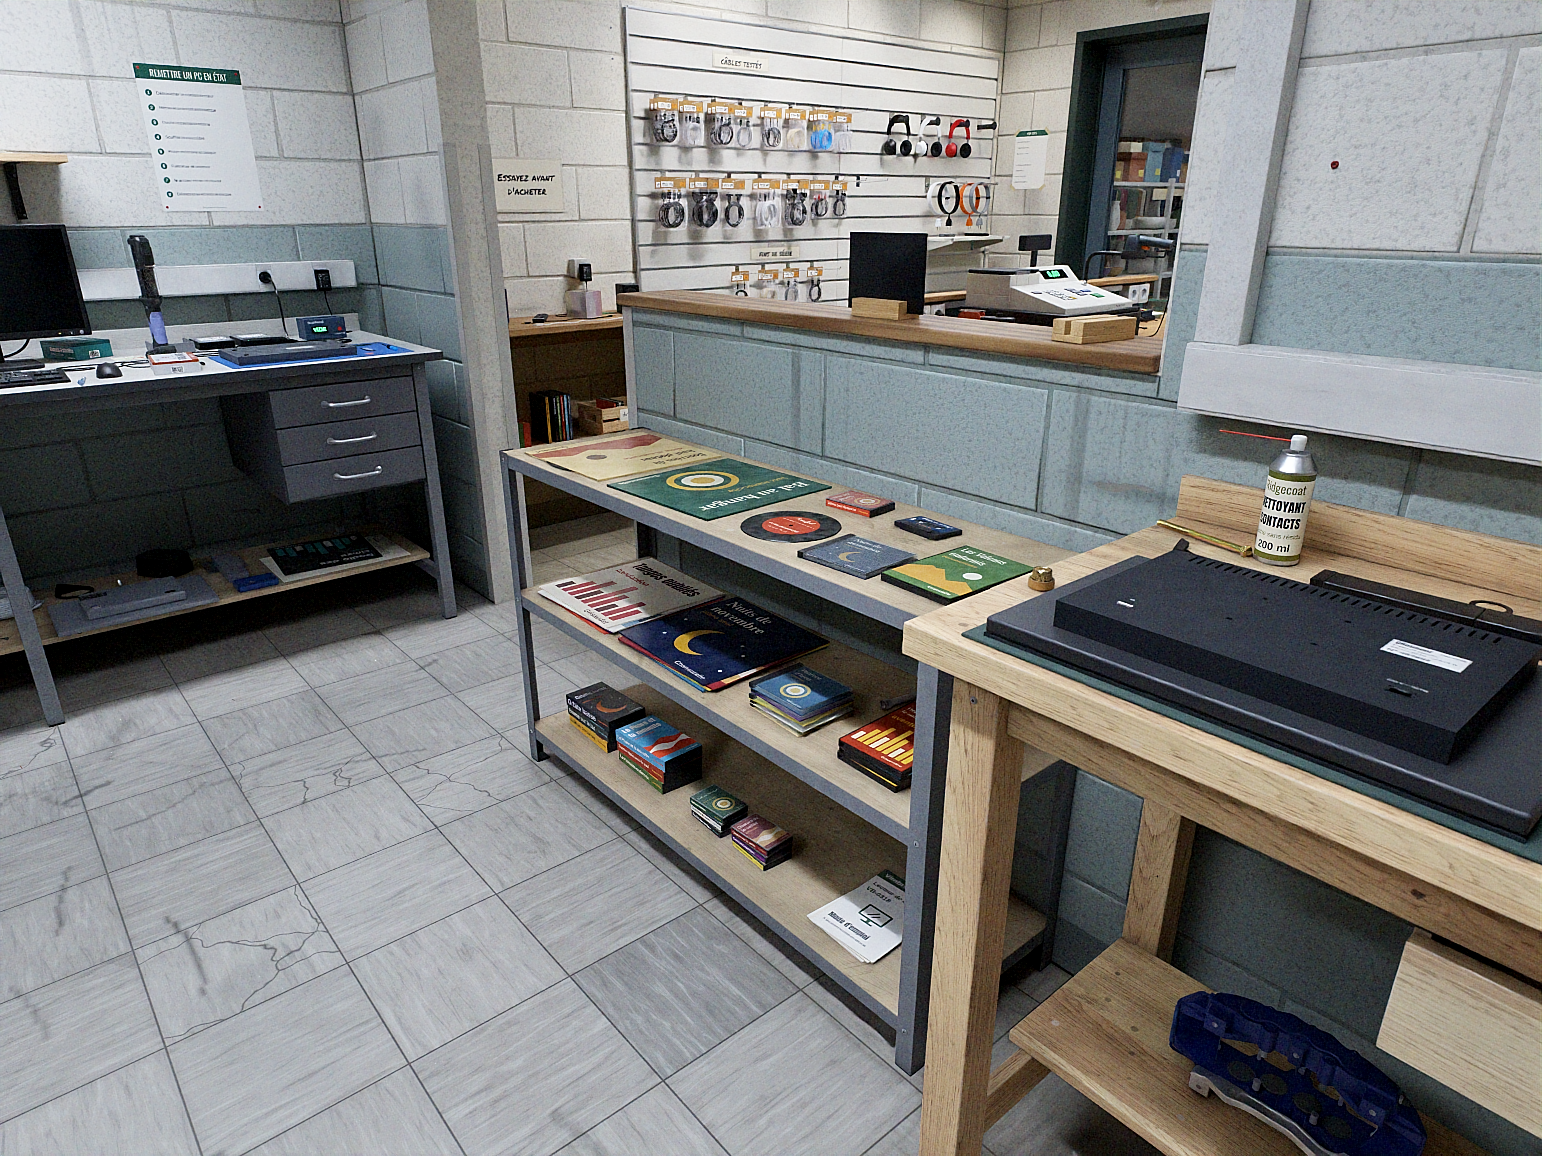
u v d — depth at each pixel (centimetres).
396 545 347.2
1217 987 154.2
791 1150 144.7
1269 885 143.2
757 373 204.5
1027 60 525.0
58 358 288.8
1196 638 86.5
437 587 360.1
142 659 303.7
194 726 264.2
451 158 292.7
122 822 223.0
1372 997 135.3
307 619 332.7
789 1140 146.3
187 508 335.5
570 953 183.1
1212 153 124.9
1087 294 309.8
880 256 180.3
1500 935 70.8
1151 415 139.8
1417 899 74.7
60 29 280.1
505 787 235.7
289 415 281.4
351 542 349.2
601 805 228.4
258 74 314.1
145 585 298.8
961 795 107.4
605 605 219.0
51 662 302.0
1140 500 144.3
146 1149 145.4
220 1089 155.2
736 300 216.3
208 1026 167.2
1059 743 97.6
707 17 409.6
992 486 164.5
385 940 186.6
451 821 222.7
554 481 202.7
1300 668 80.8
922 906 144.3
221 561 324.1
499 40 360.0
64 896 199.0
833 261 492.9
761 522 168.8
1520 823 66.5
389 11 296.4
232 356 277.0
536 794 232.8
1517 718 78.4
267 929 189.6
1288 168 118.7
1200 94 124.3
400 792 233.9
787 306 202.8
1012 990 174.0
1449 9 103.4
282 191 327.7
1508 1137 126.0
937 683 130.8
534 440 399.4
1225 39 120.6
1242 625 89.1
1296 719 78.5
